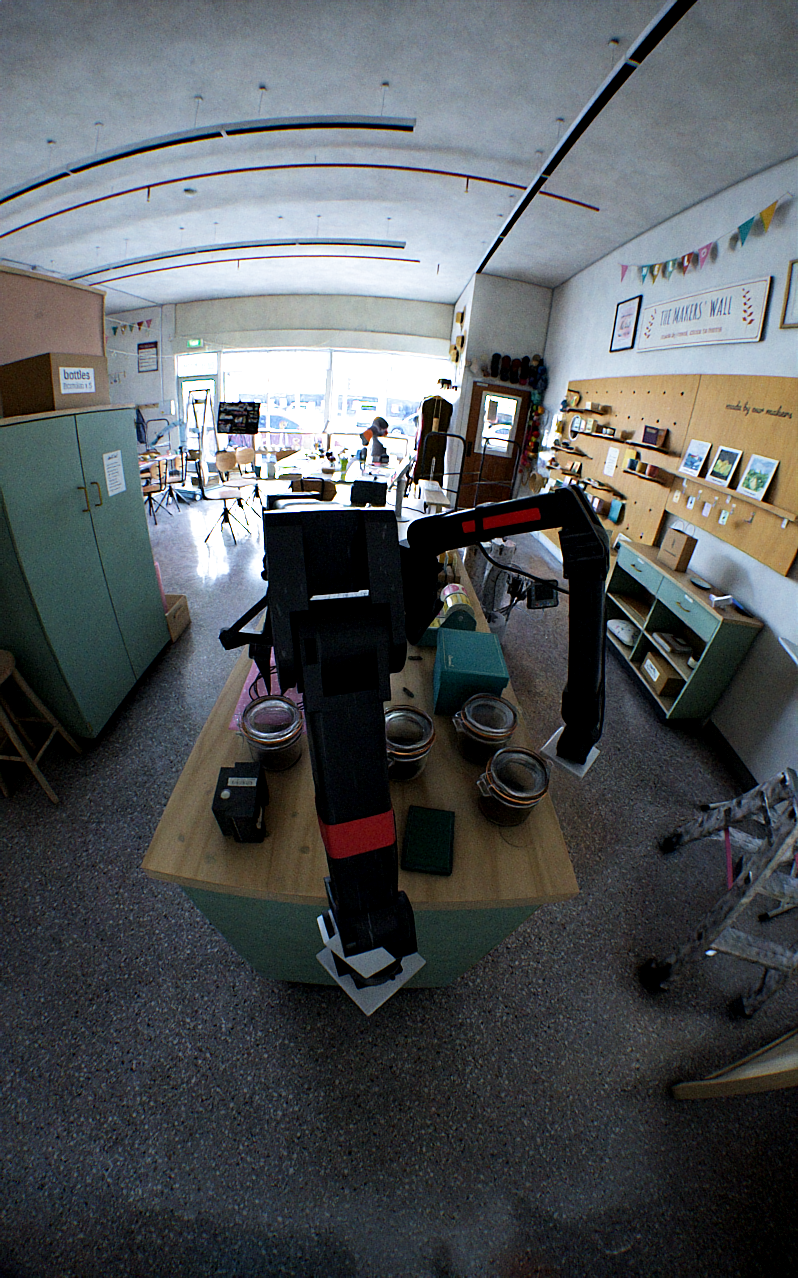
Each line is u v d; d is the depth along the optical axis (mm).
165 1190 354
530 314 4413
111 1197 287
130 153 1097
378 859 281
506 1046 809
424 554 619
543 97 945
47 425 1011
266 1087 665
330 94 1074
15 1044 530
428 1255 297
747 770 1672
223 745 612
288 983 939
